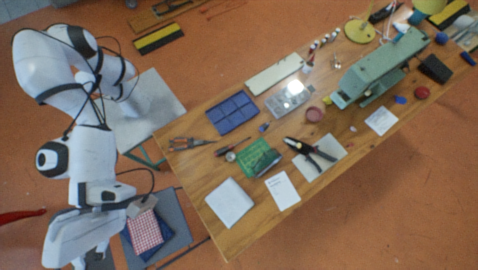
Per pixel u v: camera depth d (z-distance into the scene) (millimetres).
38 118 1904
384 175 1754
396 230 1605
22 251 1528
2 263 1500
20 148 1803
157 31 2237
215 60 2156
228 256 871
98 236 479
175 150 1011
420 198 1691
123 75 970
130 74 992
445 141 1867
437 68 1174
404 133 1890
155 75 1387
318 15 2396
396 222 1625
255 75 1192
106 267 937
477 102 2012
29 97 1980
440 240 1584
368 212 1649
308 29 2319
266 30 2307
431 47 1278
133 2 2331
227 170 998
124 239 1160
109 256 970
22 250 1531
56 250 385
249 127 1078
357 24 1300
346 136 1066
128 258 1127
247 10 2412
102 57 849
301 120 1095
